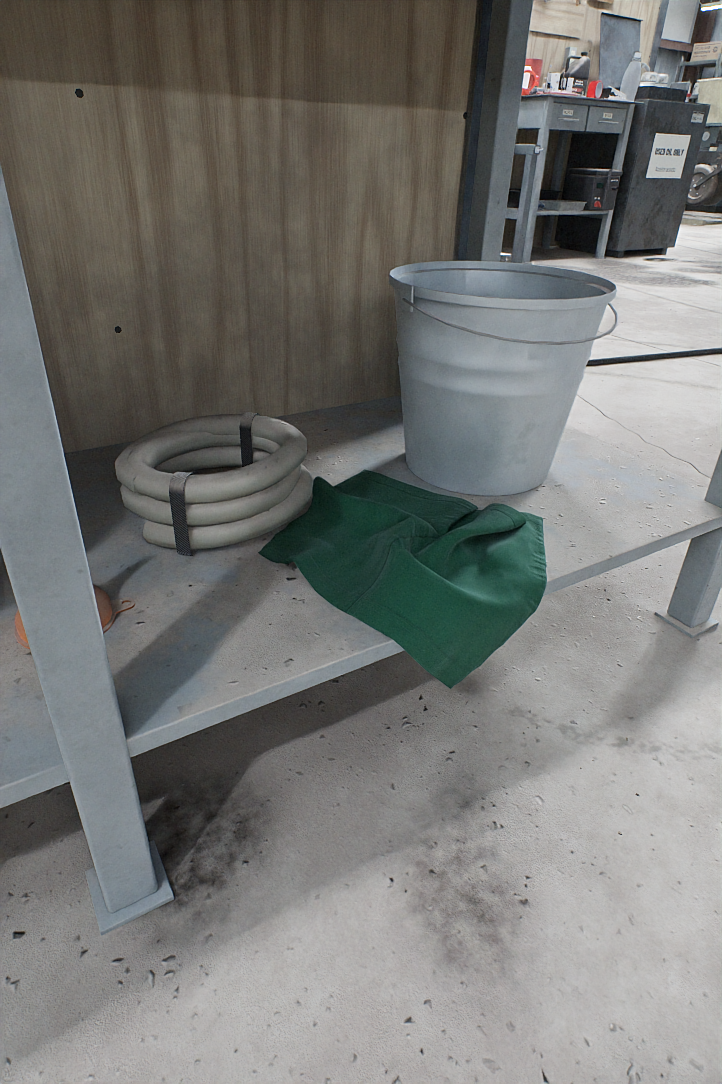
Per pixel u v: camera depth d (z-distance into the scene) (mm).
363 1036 511
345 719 794
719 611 1009
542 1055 504
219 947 564
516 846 656
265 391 1117
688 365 2219
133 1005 524
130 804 530
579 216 4678
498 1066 497
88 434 995
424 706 817
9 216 314
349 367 1183
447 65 1026
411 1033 514
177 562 719
